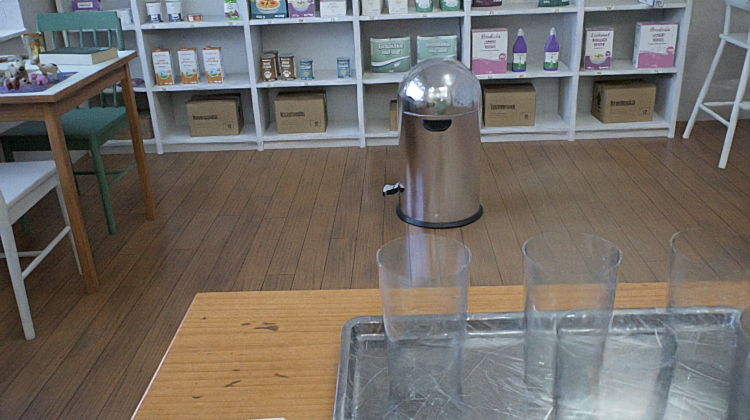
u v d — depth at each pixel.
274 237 2.835
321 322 0.650
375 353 0.597
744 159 3.438
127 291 2.469
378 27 3.915
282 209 3.106
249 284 2.477
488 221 2.888
